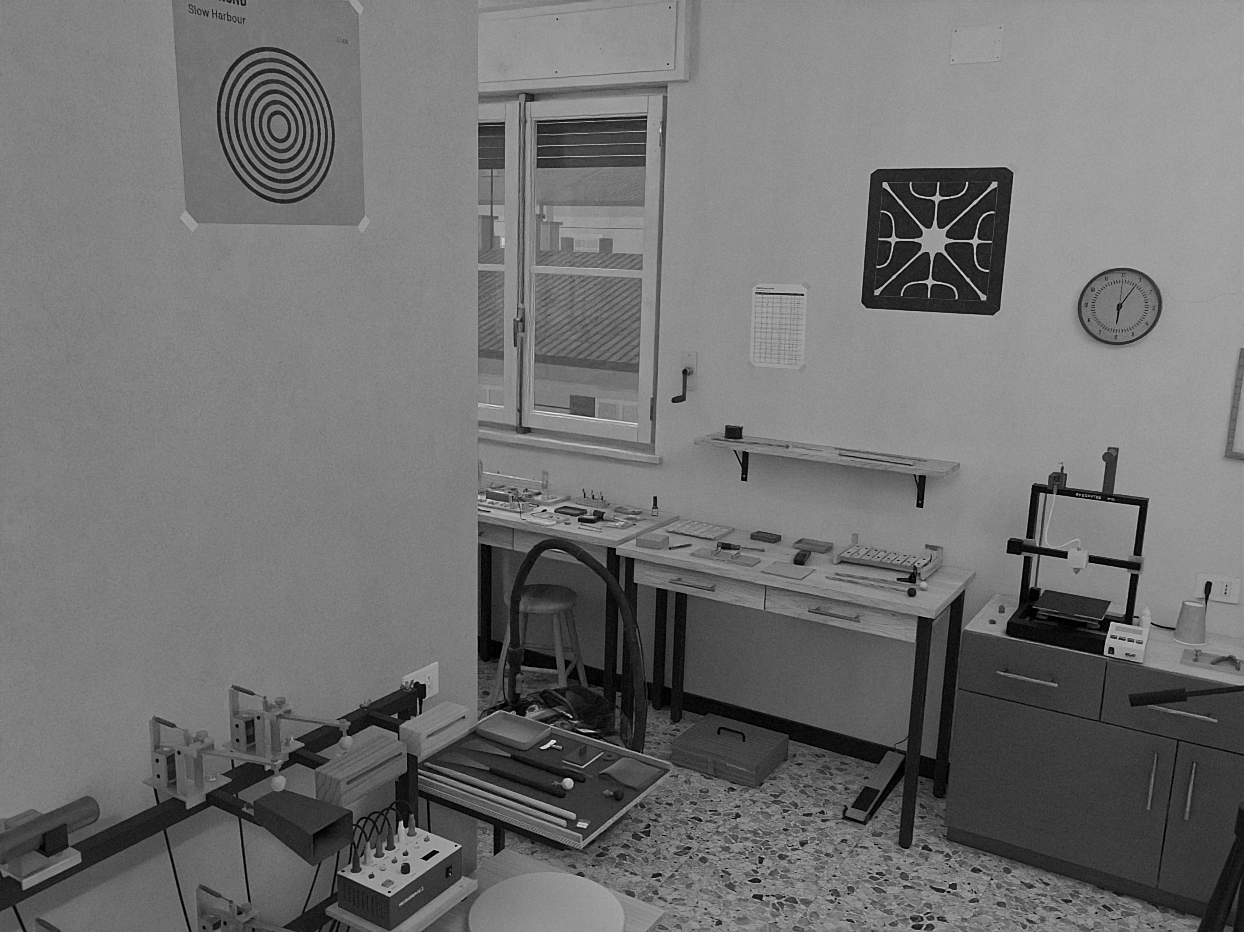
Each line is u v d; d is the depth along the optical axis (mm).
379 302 2239
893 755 3823
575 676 4570
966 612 3647
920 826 3483
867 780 3776
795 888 3127
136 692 1864
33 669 1699
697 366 4038
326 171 2072
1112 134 3185
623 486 4300
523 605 4140
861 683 3892
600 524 3991
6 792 1687
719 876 3176
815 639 3961
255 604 2064
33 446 1651
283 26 1942
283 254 2011
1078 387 3346
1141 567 3129
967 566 3620
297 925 2012
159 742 1803
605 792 2300
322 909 2062
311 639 2201
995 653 3170
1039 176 3308
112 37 1673
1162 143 3121
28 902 1744
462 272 2451
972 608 3634
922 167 3489
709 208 3909
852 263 3662
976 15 3330
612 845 3323
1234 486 3164
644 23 3870
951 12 3367
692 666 4264
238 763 2080
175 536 1890
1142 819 3025
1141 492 3299
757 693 4127
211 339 1900
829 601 3348
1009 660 3151
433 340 2397
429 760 2444
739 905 3038
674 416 4125
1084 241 3271
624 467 4283
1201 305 3134
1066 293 3321
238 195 1908
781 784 3731
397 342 2301
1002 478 3512
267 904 2193
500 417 4611
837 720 3966
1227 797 2900
